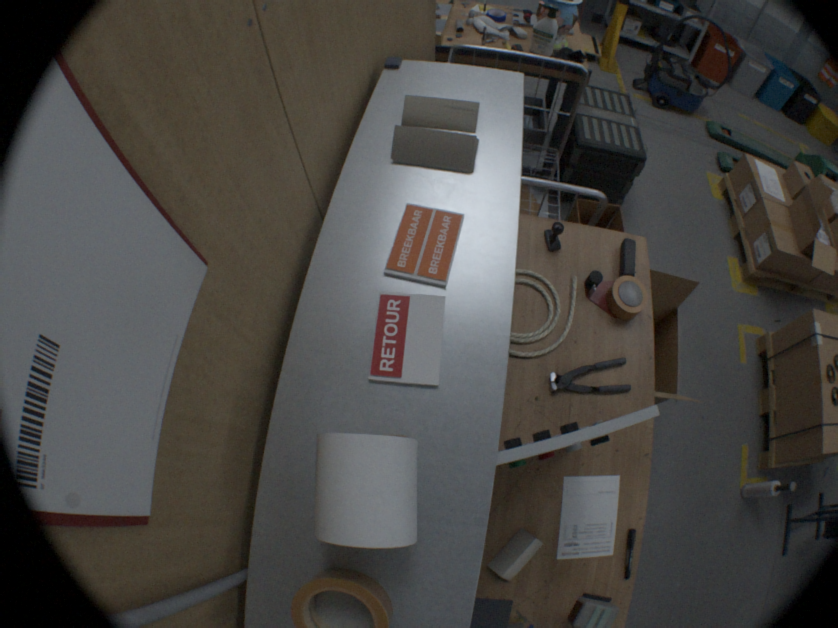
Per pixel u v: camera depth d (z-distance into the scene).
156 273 0.239
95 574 0.156
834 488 1.590
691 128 2.707
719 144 2.668
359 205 0.572
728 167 2.470
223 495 0.378
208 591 0.291
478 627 0.704
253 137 0.364
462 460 0.445
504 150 0.621
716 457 1.749
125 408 0.211
